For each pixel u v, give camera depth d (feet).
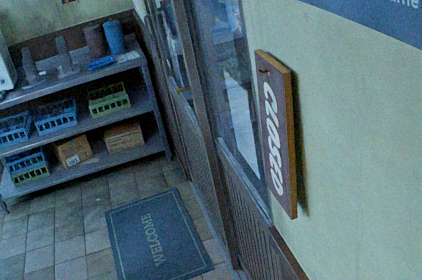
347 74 1.512
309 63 1.794
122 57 9.444
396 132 1.317
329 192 2.006
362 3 1.254
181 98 7.238
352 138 1.624
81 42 10.142
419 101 1.156
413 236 1.382
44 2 9.462
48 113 10.261
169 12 5.783
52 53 10.051
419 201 1.294
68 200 9.888
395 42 1.180
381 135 1.411
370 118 1.449
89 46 9.706
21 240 8.926
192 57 5.340
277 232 3.167
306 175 2.244
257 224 5.033
